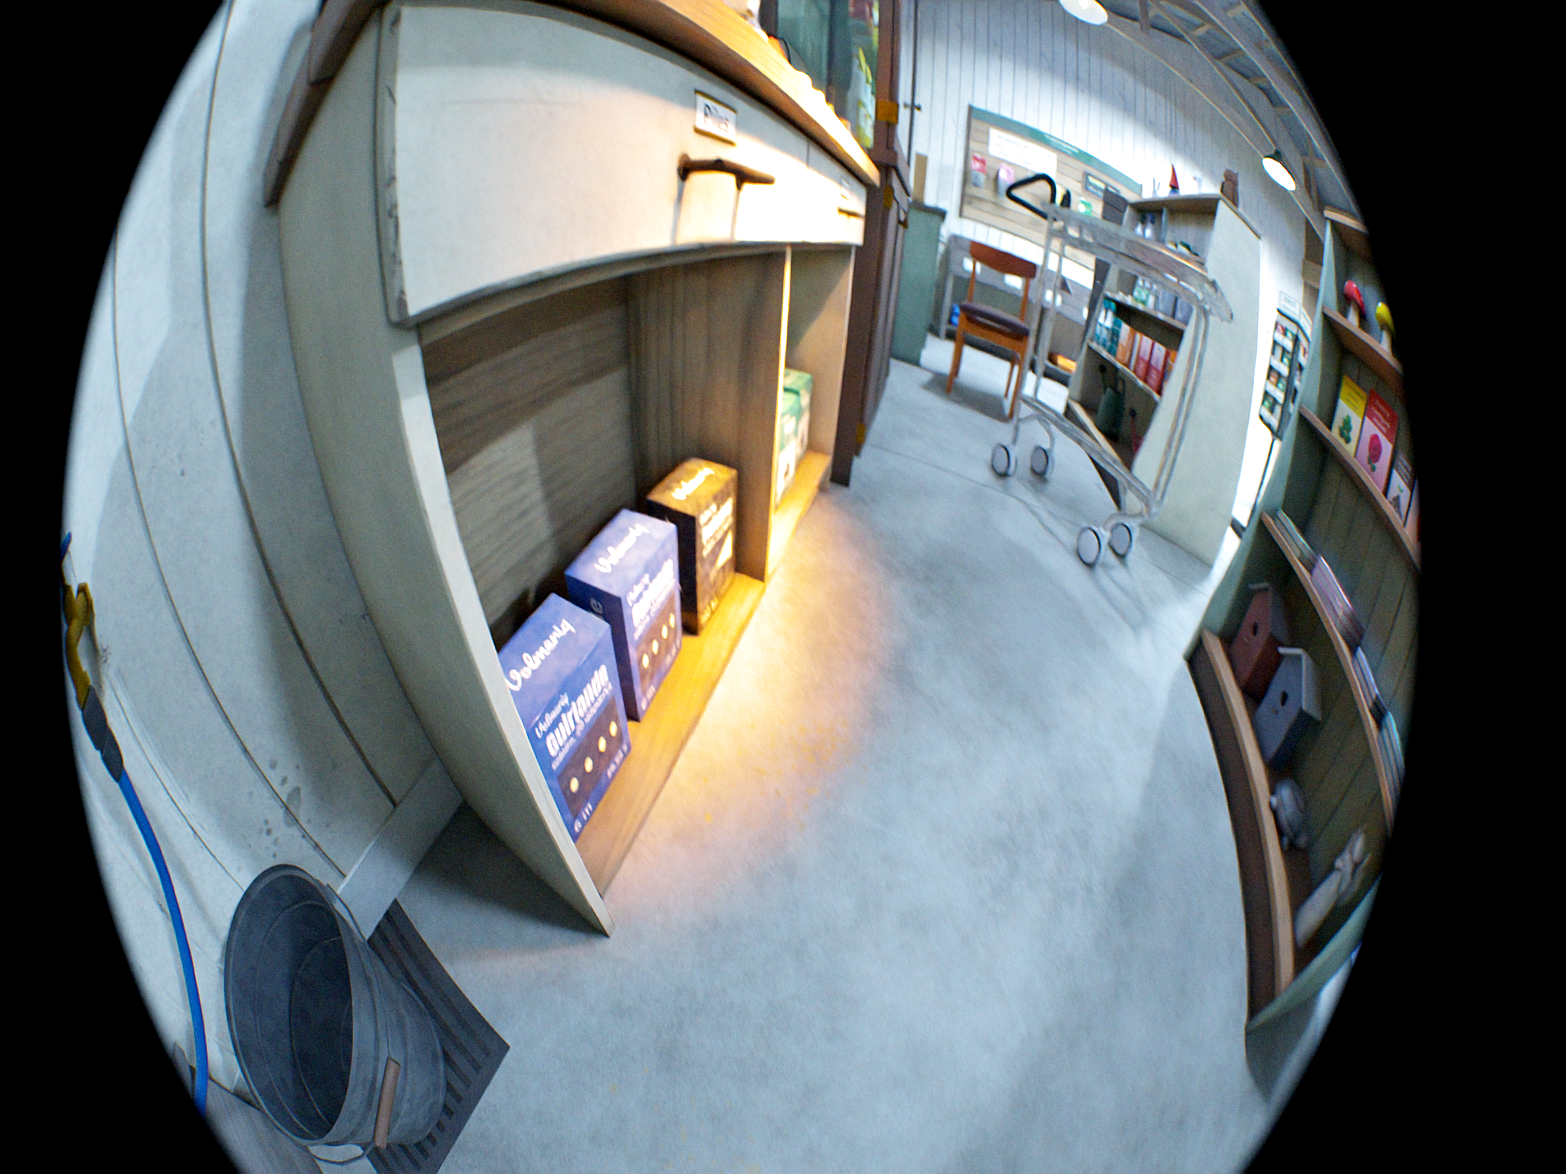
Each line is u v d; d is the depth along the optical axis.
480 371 0.493
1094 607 1.050
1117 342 1.743
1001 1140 0.287
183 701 0.144
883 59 0.774
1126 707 0.787
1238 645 0.668
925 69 2.723
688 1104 0.372
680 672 0.716
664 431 0.829
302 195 0.132
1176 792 0.600
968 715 0.802
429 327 0.161
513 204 0.165
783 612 0.994
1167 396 1.184
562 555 0.749
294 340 0.225
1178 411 0.810
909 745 0.757
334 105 0.088
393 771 0.477
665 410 0.806
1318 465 0.338
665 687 0.693
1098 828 0.595
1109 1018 0.352
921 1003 0.454
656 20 0.178
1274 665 0.513
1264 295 1.482
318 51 0.054
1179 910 0.421
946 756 0.738
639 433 0.858
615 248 0.244
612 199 0.226
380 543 0.253
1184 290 0.679
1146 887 0.483
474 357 0.477
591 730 0.497
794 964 0.506
